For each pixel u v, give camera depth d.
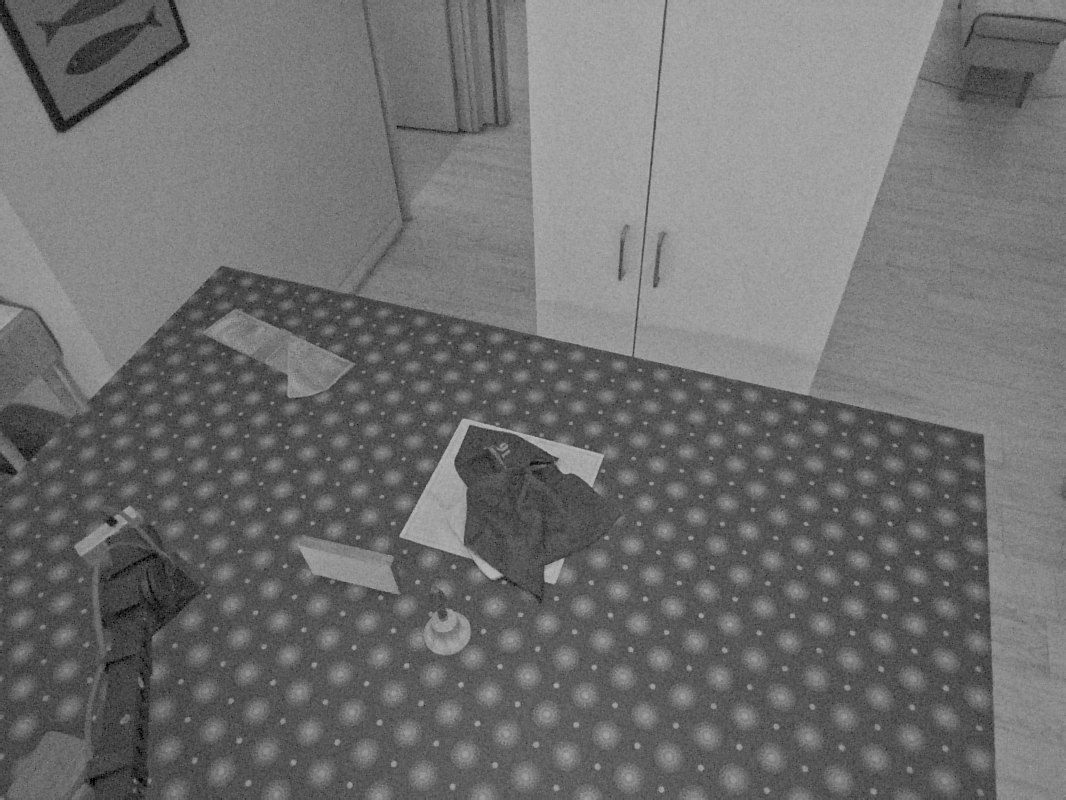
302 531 1.504
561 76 1.541
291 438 1.664
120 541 1.026
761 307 1.778
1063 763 1.995
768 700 1.257
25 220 1.824
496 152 4.107
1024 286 3.255
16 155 1.764
